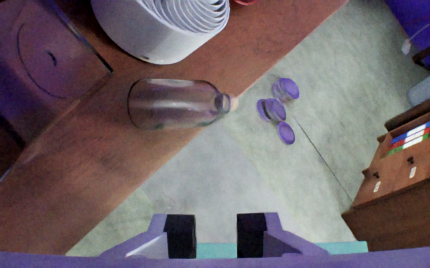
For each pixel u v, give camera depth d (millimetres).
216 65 451
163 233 141
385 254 107
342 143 2136
